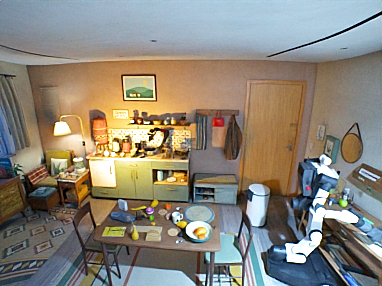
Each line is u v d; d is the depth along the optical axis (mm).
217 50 2238
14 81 3426
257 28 1191
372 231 1657
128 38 1531
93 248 2130
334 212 1716
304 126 3555
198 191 3746
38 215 3289
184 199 3645
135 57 2986
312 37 1338
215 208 2370
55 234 2885
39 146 4026
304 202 2004
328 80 2929
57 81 3669
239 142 3636
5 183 2896
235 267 2427
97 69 3553
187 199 3640
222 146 3783
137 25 1145
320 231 2053
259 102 3503
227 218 3350
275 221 3258
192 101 3586
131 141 3888
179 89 3544
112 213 2197
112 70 3539
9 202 2971
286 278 2142
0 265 2517
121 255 2592
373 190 2110
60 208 3511
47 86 3712
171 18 1018
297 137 3608
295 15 896
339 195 2484
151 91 3580
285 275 2140
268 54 2486
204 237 1863
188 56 2874
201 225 2031
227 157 3682
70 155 3934
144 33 1369
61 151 3884
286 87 3394
